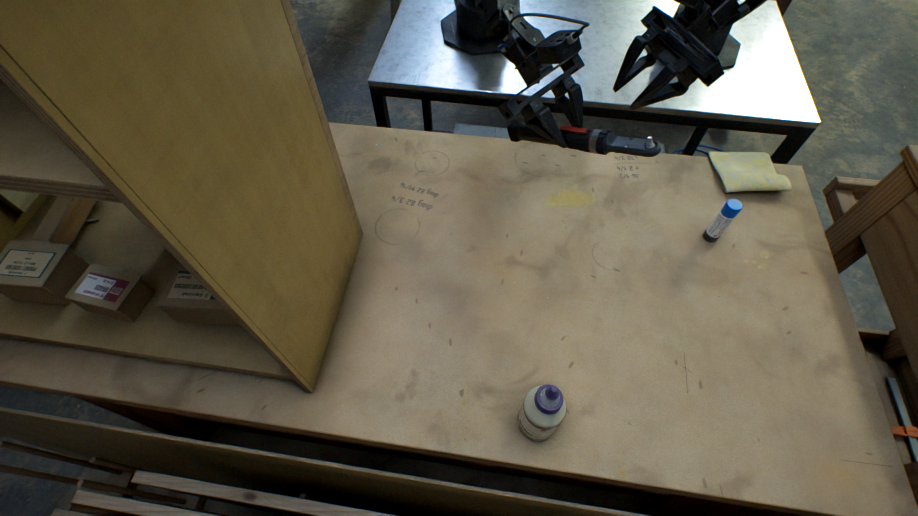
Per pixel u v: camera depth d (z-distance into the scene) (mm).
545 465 646
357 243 840
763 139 1986
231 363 682
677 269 813
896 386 1198
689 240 845
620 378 710
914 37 2355
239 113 436
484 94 1029
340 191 724
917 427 1153
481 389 705
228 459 833
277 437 1364
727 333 747
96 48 283
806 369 712
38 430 912
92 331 715
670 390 699
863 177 1860
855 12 2485
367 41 2430
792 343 735
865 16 2464
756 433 664
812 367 714
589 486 1186
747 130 993
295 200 574
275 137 507
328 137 652
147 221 343
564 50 618
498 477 1295
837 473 634
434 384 711
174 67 348
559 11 1186
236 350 693
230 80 417
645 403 689
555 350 737
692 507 972
